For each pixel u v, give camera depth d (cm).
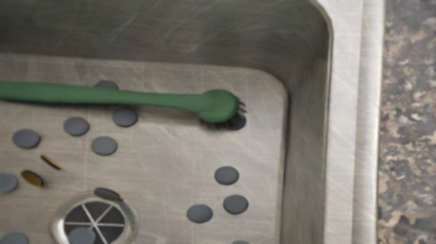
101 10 51.3
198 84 62.0
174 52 59.4
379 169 43.1
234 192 59.6
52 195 59.1
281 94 61.9
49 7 51.4
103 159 60.1
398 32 45.4
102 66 62.2
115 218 58.7
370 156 42.8
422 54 45.1
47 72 62.0
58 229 58.3
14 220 58.5
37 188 59.3
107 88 58.7
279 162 60.3
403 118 43.9
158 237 58.4
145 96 57.8
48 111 61.0
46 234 58.3
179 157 60.3
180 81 62.1
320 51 48.2
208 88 62.0
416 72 44.8
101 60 62.1
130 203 59.0
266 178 60.0
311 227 44.6
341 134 43.3
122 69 62.2
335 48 44.8
